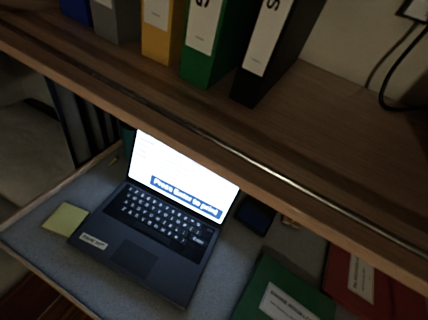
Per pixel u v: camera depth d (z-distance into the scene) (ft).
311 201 0.776
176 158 1.965
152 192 2.214
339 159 0.970
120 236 1.885
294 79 1.411
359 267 2.181
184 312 1.684
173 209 2.154
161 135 0.843
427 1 1.174
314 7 1.097
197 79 1.075
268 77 1.000
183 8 1.038
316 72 1.572
